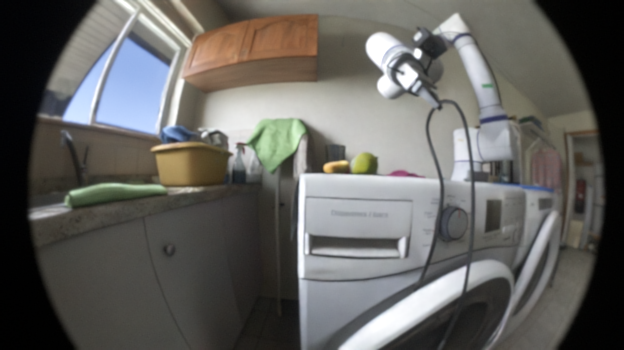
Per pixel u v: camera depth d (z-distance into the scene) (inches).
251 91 41.42
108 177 15.34
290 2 32.33
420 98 41.09
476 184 9.11
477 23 20.75
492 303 8.08
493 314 8.36
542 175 34.31
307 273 10.08
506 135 14.77
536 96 30.85
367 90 41.22
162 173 20.87
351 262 9.61
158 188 11.82
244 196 34.58
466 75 39.61
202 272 18.39
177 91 32.87
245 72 34.09
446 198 9.00
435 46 8.05
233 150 42.44
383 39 11.78
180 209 15.40
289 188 43.43
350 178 9.95
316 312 10.29
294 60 31.04
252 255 38.38
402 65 10.86
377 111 41.68
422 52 9.14
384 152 42.53
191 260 16.51
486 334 8.46
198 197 17.53
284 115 41.98
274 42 28.37
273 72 35.58
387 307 9.92
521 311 10.36
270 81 39.97
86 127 8.63
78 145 7.78
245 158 42.60
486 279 6.93
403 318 7.60
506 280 7.31
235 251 29.44
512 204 9.21
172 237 13.73
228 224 27.32
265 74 36.18
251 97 41.57
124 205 7.28
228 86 39.75
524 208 10.56
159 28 17.94
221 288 22.60
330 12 37.12
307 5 34.04
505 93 39.19
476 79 16.61
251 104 41.74
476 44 13.53
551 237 9.02
